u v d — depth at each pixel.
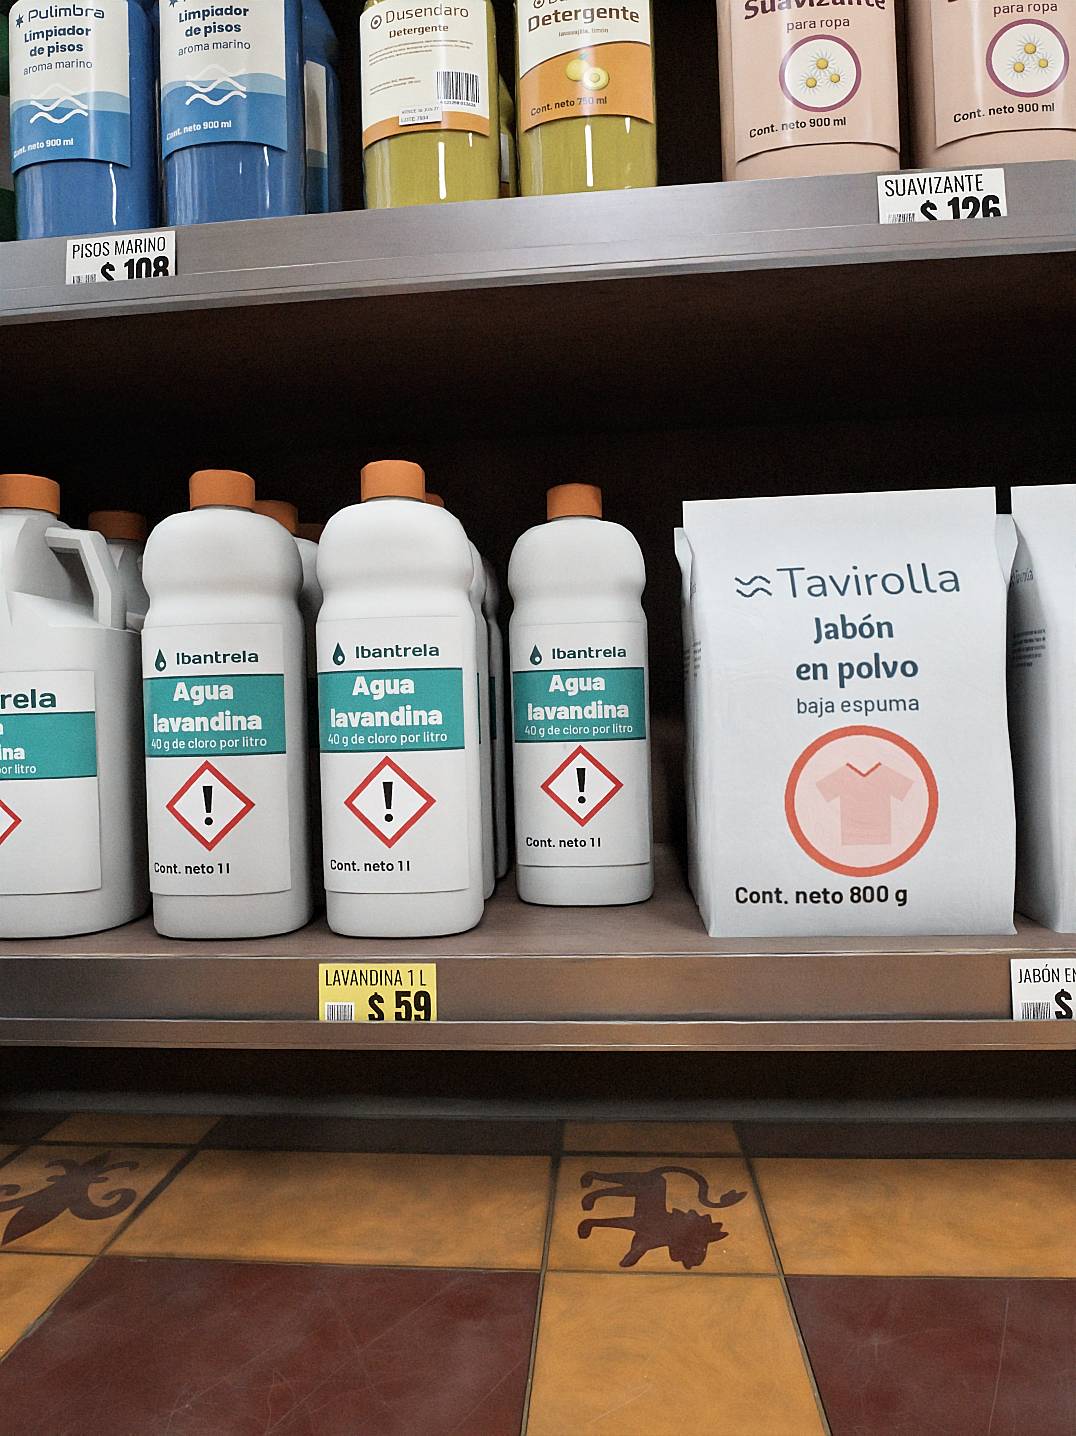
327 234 0.460
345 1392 0.314
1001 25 0.447
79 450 0.796
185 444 0.790
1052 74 0.445
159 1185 0.456
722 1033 0.432
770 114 0.460
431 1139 0.500
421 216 0.456
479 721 0.564
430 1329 0.346
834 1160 0.463
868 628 0.465
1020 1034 0.420
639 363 0.635
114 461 0.834
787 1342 0.333
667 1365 0.323
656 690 0.797
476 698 0.513
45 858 0.500
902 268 0.502
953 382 0.688
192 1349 0.337
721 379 0.671
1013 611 0.500
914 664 0.461
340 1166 0.472
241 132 0.482
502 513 0.807
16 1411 0.307
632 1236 0.404
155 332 0.558
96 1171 0.472
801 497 0.494
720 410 0.742
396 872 0.481
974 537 0.478
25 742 0.499
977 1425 0.290
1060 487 0.482
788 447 0.784
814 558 0.482
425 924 0.482
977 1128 0.491
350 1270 0.385
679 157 0.790
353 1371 0.324
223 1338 0.343
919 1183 0.440
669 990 0.442
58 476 0.843
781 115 0.458
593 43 0.464
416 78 0.473
